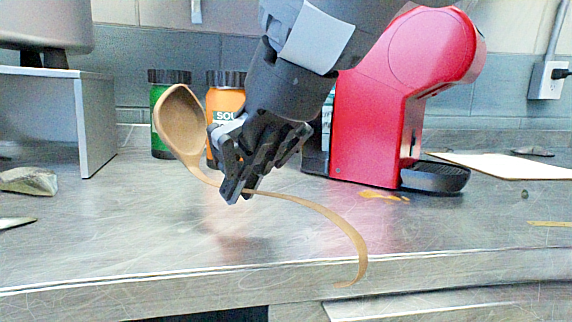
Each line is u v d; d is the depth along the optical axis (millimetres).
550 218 523
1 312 304
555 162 980
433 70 566
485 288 422
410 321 370
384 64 605
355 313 363
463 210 540
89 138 626
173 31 931
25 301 306
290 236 417
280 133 354
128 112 946
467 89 1167
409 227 462
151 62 934
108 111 763
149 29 918
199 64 962
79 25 625
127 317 329
